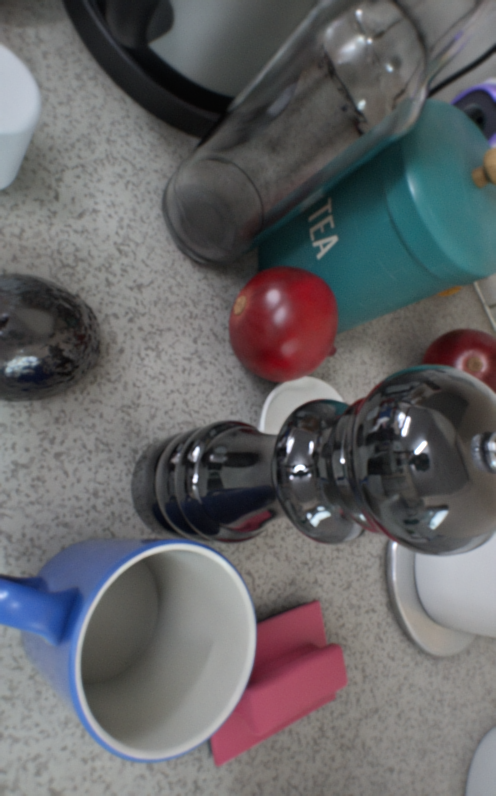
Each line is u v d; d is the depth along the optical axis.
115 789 0.263
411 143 0.272
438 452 0.142
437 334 0.505
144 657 0.269
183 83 0.333
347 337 0.427
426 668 0.415
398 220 0.281
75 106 0.316
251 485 0.220
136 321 0.315
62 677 0.180
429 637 0.408
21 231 0.283
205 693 0.218
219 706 0.207
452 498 0.142
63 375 0.261
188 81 0.332
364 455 0.152
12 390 0.253
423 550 0.154
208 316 0.348
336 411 0.199
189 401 0.328
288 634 0.325
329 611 0.366
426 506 0.143
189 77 0.329
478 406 0.151
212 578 0.231
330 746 0.347
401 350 0.467
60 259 0.294
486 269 0.297
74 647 0.175
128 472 0.296
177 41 0.308
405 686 0.398
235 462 0.229
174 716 0.213
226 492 0.231
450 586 0.382
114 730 0.195
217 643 0.233
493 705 0.458
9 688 0.243
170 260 0.337
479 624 0.374
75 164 0.309
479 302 0.563
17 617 0.175
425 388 0.151
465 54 0.462
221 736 0.287
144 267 0.325
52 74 0.310
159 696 0.232
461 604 0.377
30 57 0.304
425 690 0.410
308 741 0.337
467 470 0.142
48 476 0.270
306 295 0.301
